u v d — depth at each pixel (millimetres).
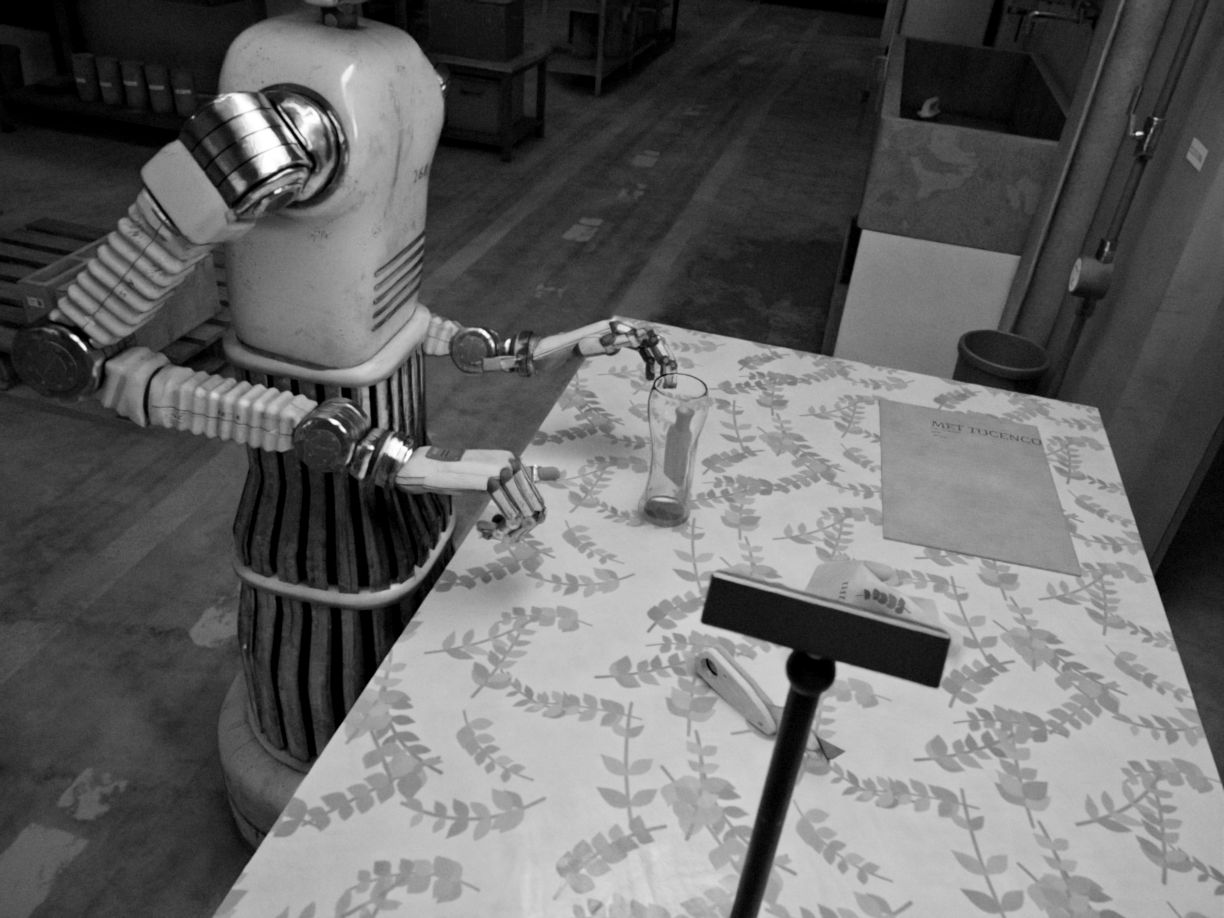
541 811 892
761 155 5461
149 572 2137
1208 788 983
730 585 493
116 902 1502
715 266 3967
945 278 2835
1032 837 914
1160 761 1008
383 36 1029
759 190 4902
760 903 622
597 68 6201
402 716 971
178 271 947
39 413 2630
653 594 1160
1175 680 1113
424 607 1107
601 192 4655
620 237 4160
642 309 3544
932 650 472
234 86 964
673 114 6091
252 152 872
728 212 4567
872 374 1705
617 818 892
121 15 4853
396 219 1104
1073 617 1192
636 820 892
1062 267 2602
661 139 5564
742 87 6947
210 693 1866
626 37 7466
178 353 2685
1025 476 1455
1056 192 2434
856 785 948
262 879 812
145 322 1014
